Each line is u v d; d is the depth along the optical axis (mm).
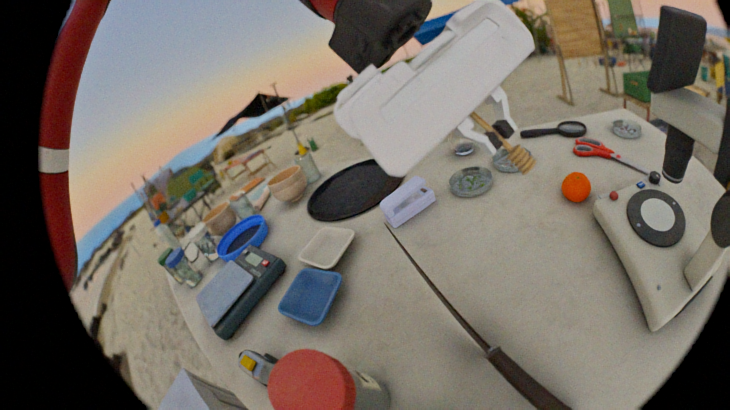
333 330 205
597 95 2056
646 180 157
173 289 302
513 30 161
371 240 357
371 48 165
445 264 261
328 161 3404
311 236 420
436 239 310
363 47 167
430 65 166
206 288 254
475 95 166
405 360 152
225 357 149
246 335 198
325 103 19988
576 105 2057
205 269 381
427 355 151
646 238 102
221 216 500
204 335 181
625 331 61
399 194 372
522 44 163
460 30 158
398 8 137
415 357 152
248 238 473
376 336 188
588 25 1707
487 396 87
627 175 219
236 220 571
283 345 185
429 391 111
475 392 96
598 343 74
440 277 244
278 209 599
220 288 253
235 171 6567
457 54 165
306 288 279
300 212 537
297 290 268
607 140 319
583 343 86
